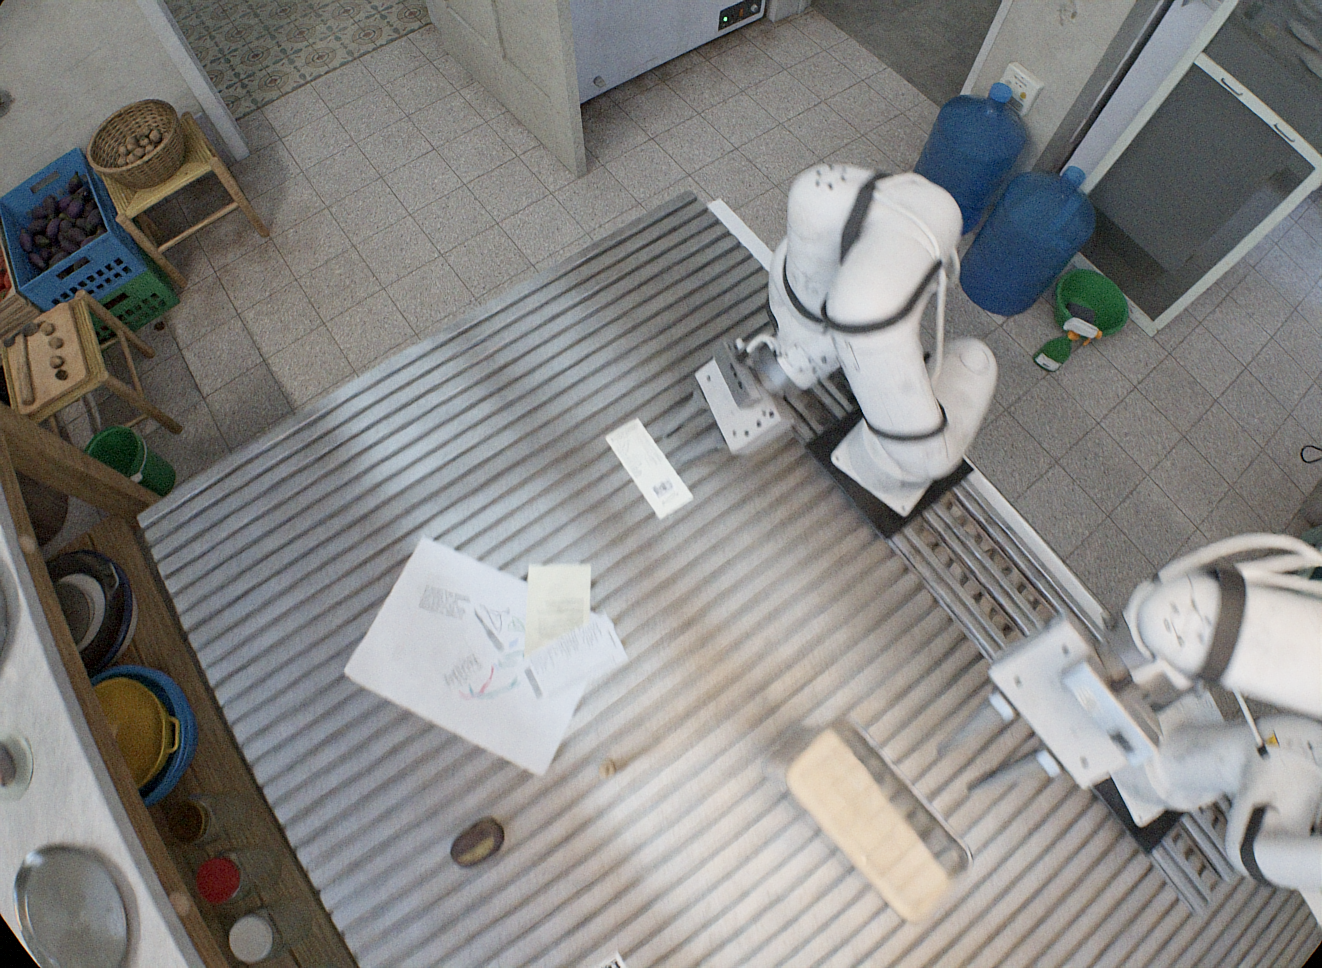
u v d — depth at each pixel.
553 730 0.874
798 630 0.931
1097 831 0.842
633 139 2.338
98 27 1.650
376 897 0.793
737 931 0.803
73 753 0.801
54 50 1.603
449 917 0.789
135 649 1.461
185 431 1.894
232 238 2.149
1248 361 2.093
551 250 2.155
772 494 1.001
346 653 0.901
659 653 0.914
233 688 0.877
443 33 2.391
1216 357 2.093
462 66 2.448
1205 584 0.472
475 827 0.812
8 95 1.589
